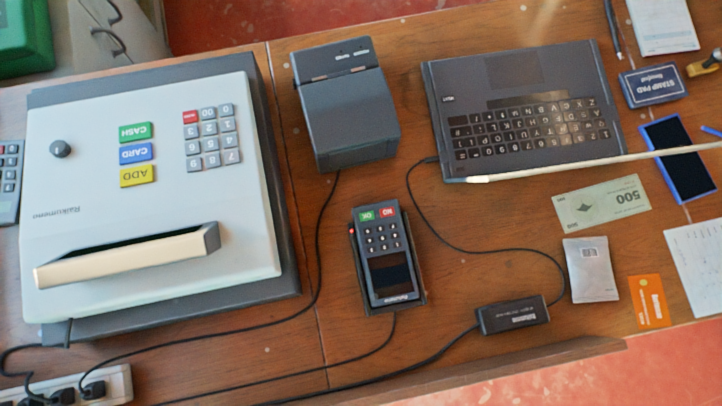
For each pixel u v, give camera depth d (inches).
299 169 33.39
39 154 27.56
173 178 26.78
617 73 35.30
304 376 30.39
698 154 33.58
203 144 27.57
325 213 32.73
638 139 34.18
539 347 30.31
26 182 26.89
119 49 51.70
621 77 34.61
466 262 32.11
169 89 29.08
